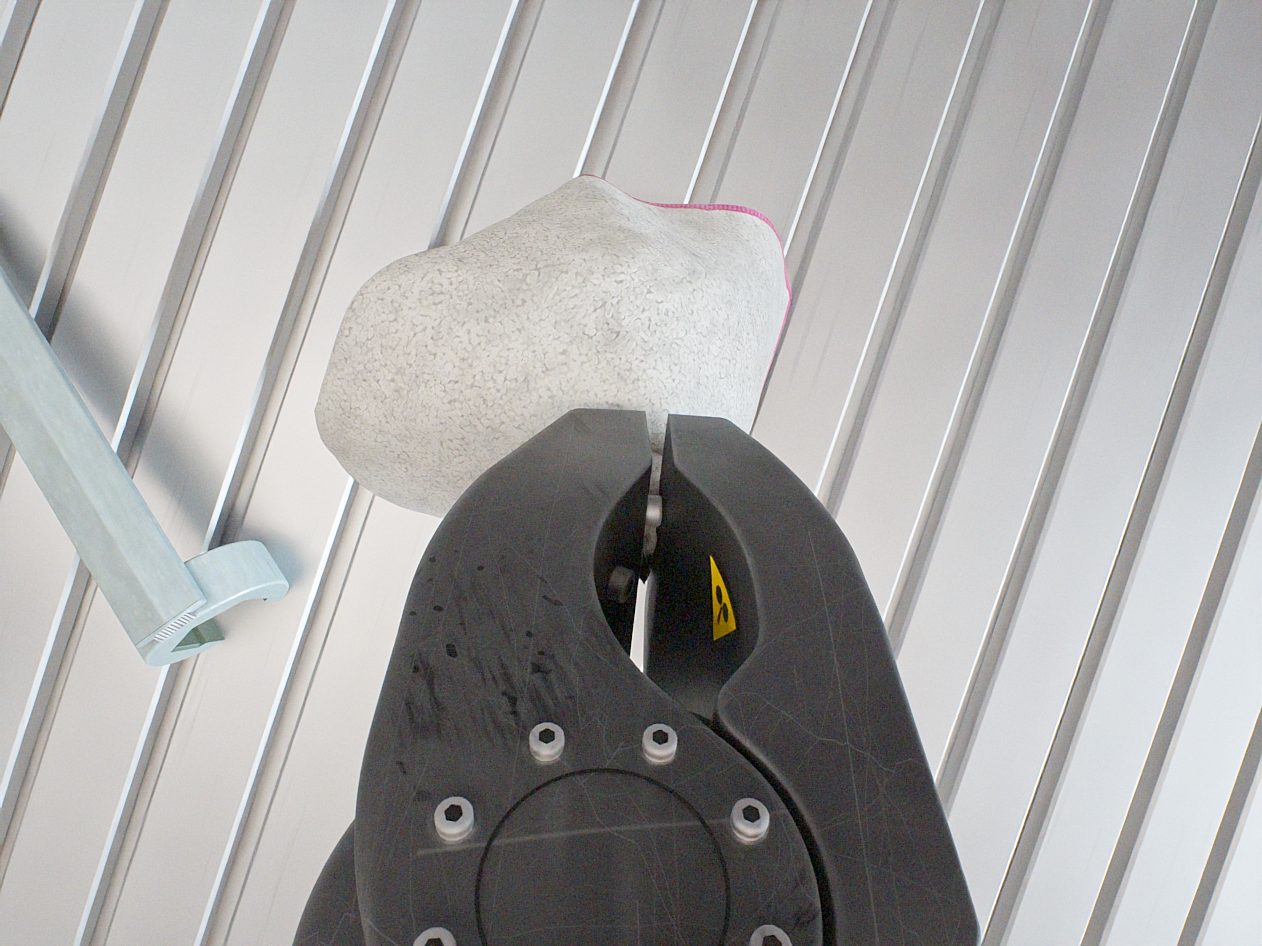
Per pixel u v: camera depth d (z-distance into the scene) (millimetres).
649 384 167
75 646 286
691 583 138
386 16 277
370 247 279
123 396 274
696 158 287
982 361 309
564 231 179
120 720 277
